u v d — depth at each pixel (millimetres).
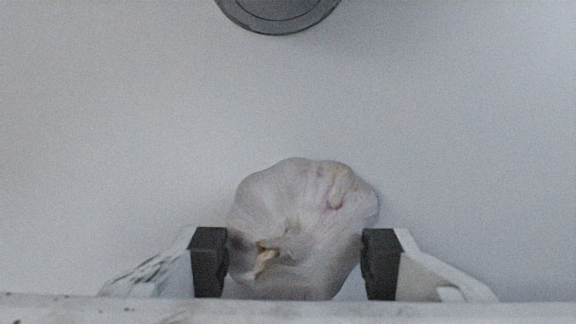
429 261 101
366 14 170
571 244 154
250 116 170
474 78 164
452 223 159
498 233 157
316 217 120
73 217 172
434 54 166
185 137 171
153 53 176
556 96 160
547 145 159
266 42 172
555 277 154
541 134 159
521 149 159
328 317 70
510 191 158
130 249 168
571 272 153
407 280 106
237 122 170
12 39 183
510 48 164
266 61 172
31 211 173
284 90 170
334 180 126
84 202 172
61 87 178
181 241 114
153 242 168
